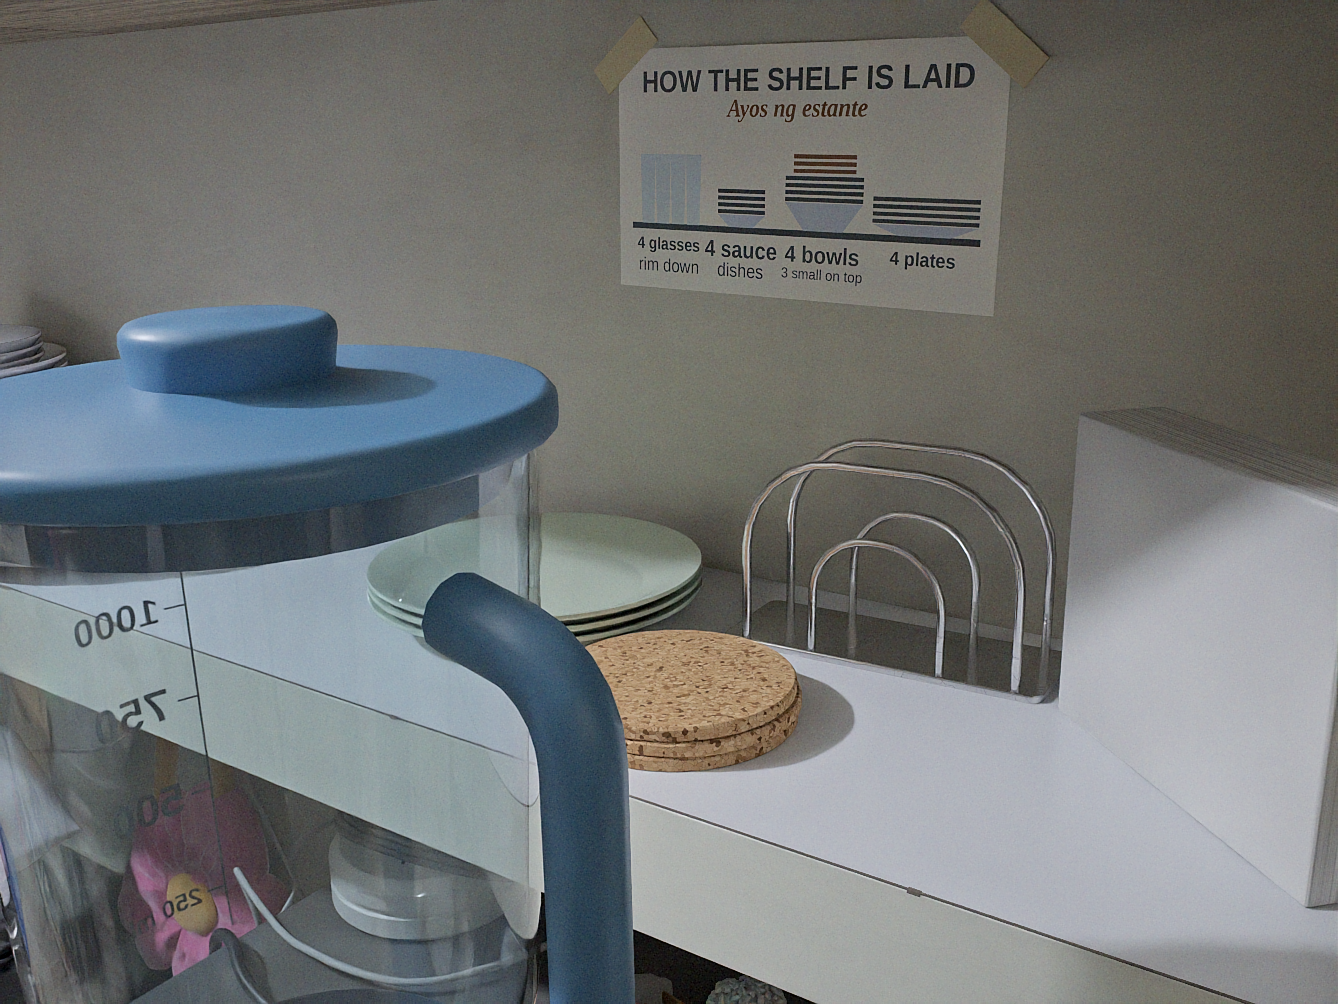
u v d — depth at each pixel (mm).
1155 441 446
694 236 663
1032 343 575
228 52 836
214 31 839
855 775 476
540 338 740
